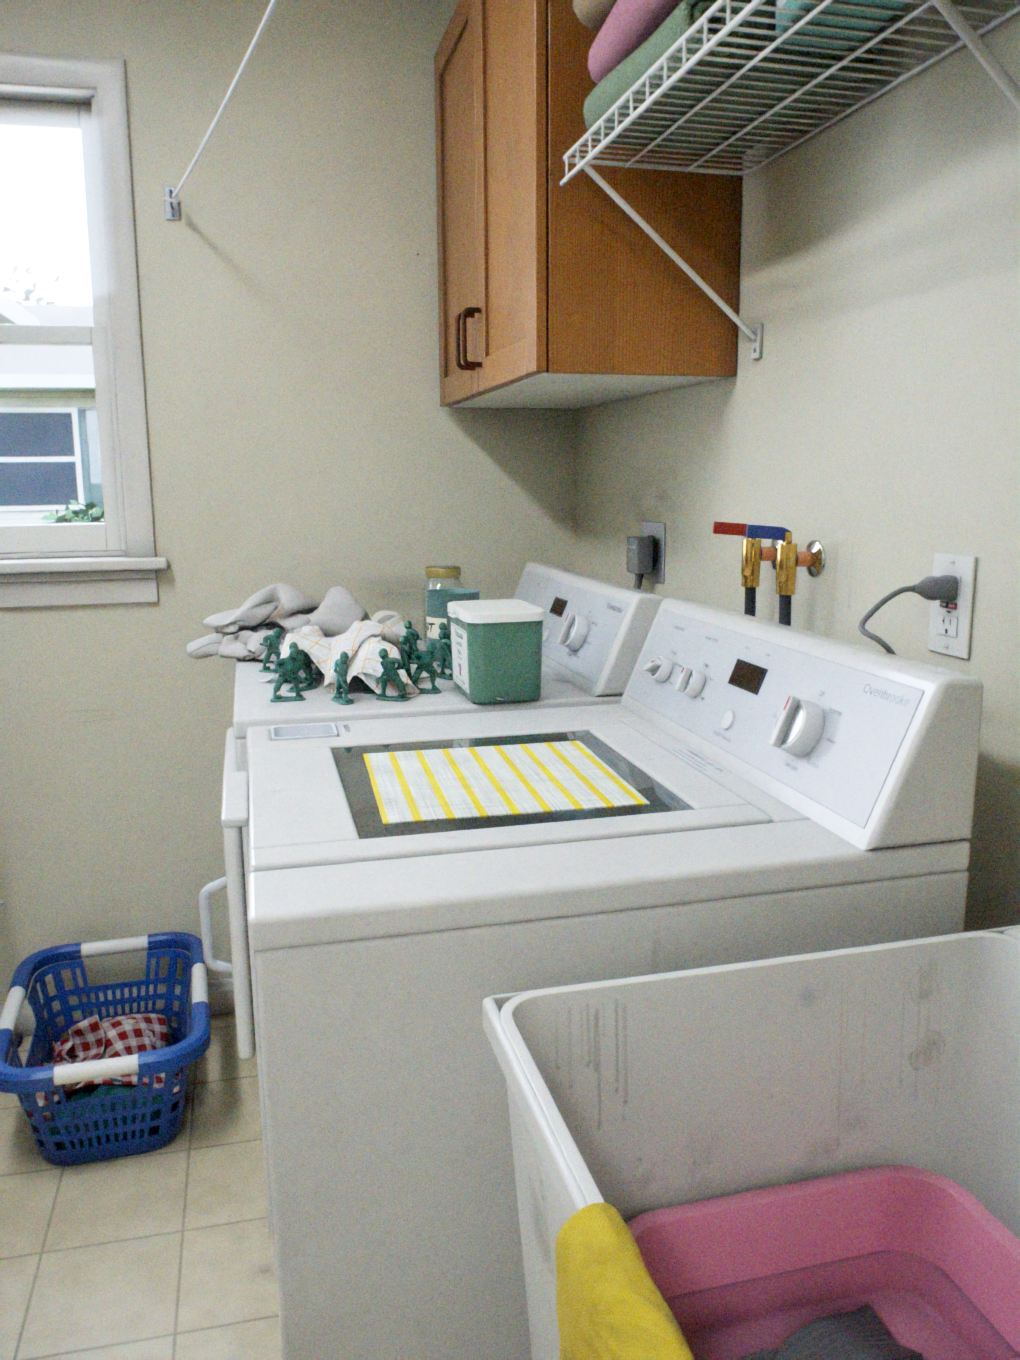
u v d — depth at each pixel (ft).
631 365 5.213
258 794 3.764
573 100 4.903
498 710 5.333
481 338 6.200
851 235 4.293
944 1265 2.862
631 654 5.456
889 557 4.169
